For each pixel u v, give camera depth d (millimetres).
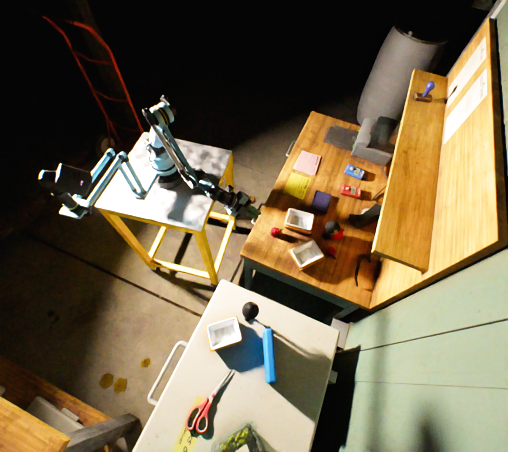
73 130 2643
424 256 752
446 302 653
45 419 1313
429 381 601
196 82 3149
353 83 3321
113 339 1752
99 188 826
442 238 725
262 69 3357
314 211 1271
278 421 909
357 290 1091
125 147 2574
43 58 3191
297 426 905
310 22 4029
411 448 578
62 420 1315
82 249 2046
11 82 2939
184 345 1023
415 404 620
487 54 897
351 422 901
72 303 1848
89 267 1980
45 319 1788
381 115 2657
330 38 3800
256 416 913
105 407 1572
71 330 1764
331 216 1262
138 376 1658
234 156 2607
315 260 1093
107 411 1563
